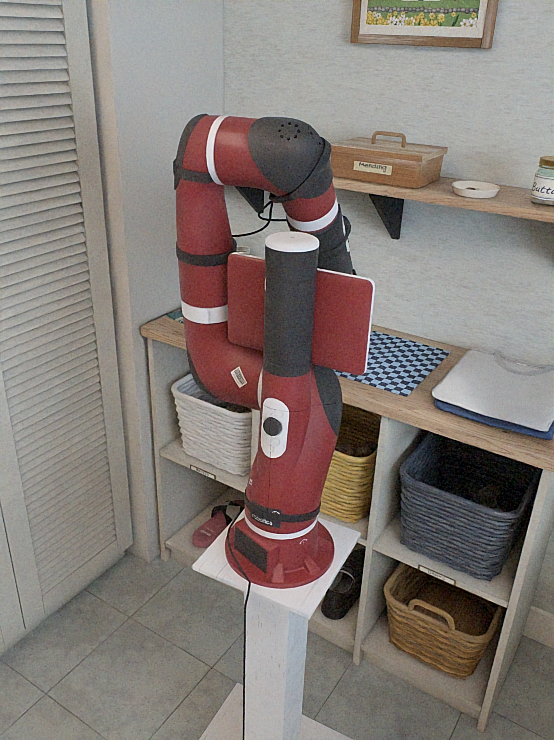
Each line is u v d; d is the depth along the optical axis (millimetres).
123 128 1688
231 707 1827
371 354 1792
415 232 1814
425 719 1826
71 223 1695
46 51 1505
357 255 1938
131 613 2125
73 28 1543
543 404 1510
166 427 2121
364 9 1647
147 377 2037
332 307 1033
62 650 1992
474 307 1800
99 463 2039
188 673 1934
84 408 1921
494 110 1592
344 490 1778
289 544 1187
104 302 1864
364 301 1006
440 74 1629
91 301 1829
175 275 2018
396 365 1739
